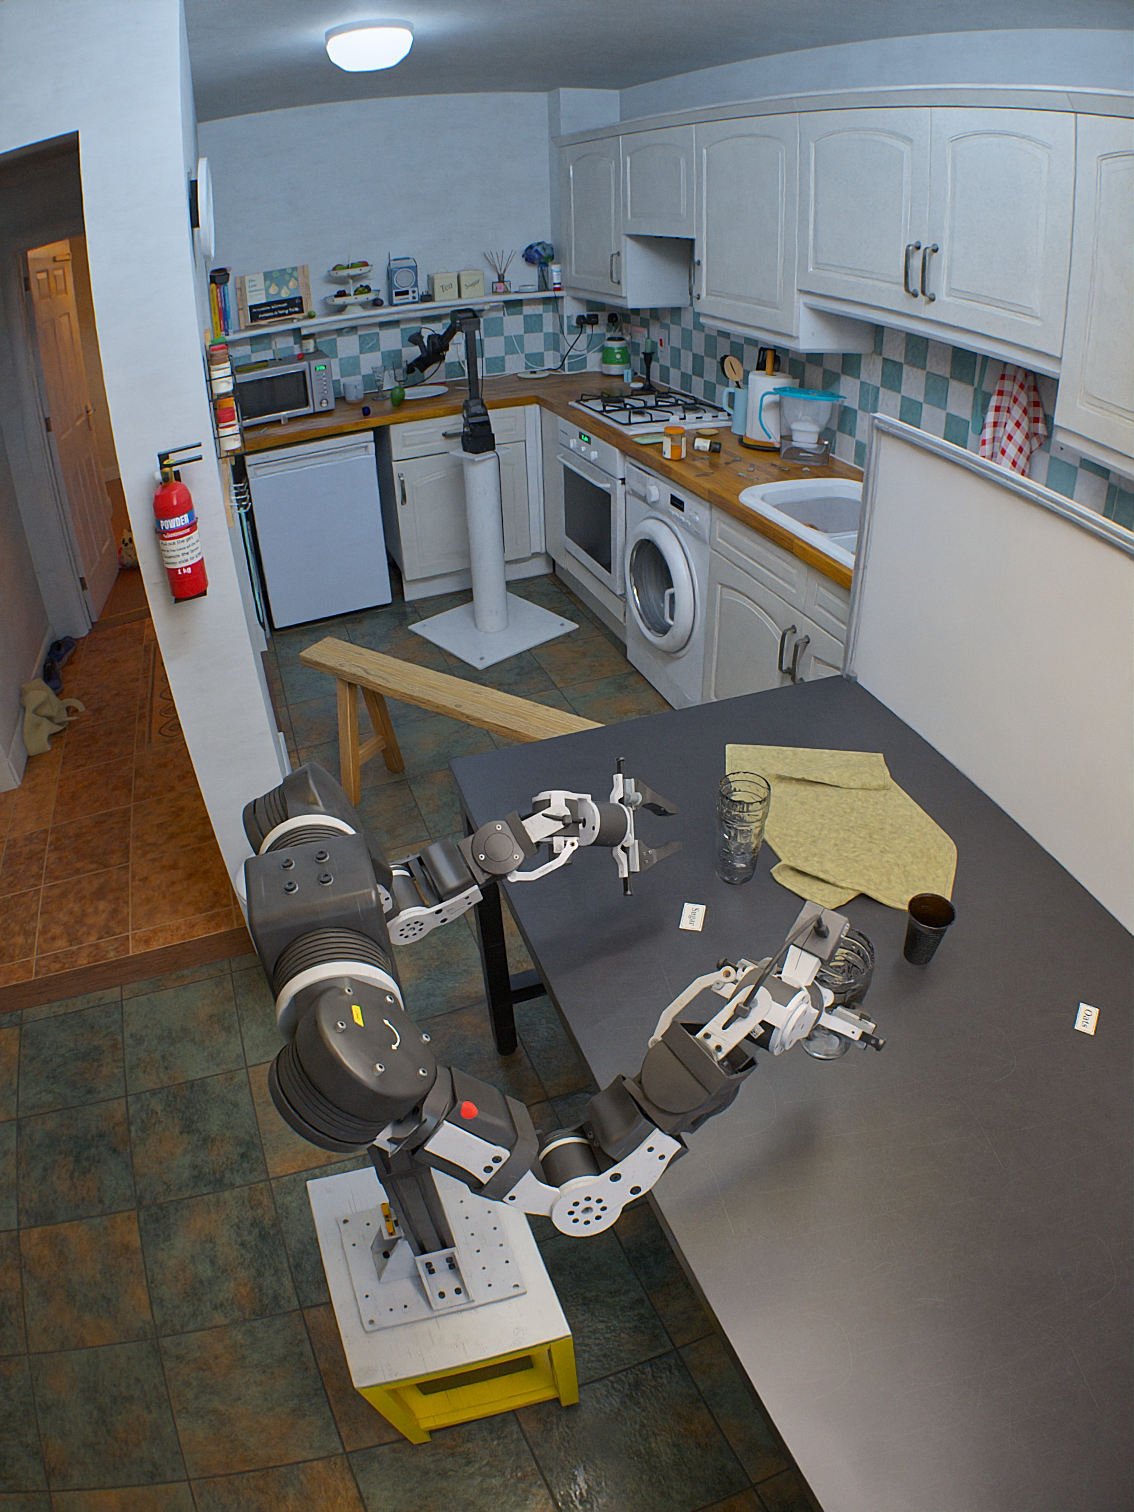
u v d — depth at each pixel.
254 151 2.996
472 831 1.617
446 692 2.431
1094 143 1.176
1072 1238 0.801
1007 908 1.245
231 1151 1.778
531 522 3.983
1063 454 1.917
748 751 1.582
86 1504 1.032
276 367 3.352
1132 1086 0.959
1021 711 1.342
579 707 3.249
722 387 3.350
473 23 1.878
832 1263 0.823
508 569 4.148
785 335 2.419
